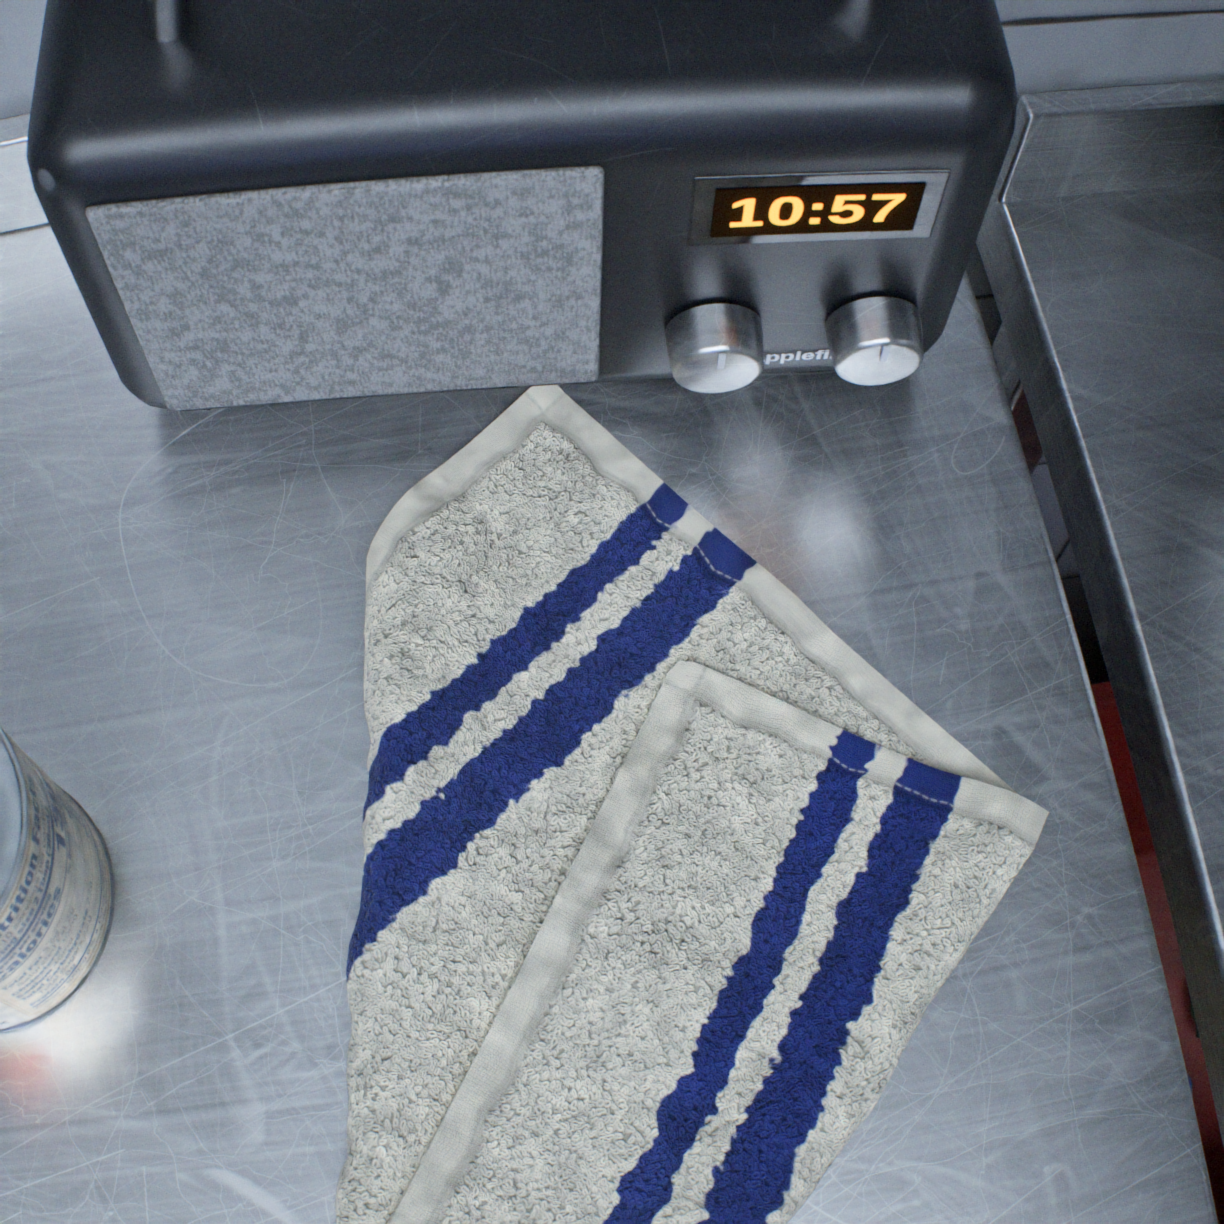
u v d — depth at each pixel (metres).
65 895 0.448
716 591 0.527
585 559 0.532
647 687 0.517
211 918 0.494
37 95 0.421
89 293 0.466
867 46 0.420
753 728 0.507
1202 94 0.634
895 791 0.502
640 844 0.491
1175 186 0.688
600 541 0.534
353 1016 0.474
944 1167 0.470
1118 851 0.504
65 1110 0.472
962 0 0.429
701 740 0.506
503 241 0.451
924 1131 0.473
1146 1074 0.479
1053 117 0.629
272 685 0.520
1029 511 0.544
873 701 0.516
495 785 0.499
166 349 0.487
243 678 0.521
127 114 0.412
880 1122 0.474
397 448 0.549
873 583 0.534
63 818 0.453
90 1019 0.482
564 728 0.509
